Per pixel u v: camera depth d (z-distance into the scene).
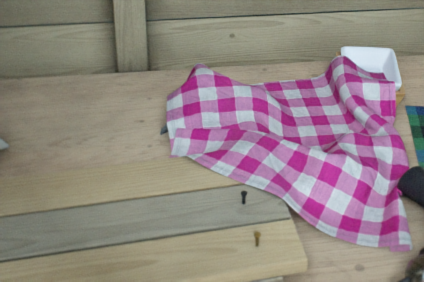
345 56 1.213
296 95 1.197
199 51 1.304
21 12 1.207
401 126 1.140
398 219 0.937
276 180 0.954
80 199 0.907
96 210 0.892
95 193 0.917
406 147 1.094
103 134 1.085
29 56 1.246
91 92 1.177
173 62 1.304
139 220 0.881
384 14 1.342
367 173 0.987
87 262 0.820
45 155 1.037
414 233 0.940
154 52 1.288
